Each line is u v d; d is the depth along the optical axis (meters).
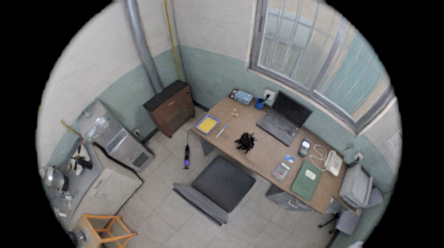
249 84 1.246
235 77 1.282
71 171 0.817
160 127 1.681
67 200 0.656
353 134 0.806
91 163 0.854
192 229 1.388
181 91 1.556
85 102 0.830
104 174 0.937
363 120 0.709
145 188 1.624
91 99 0.876
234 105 1.298
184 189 0.821
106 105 1.071
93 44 0.543
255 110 1.270
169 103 1.522
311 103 0.947
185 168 1.733
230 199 1.161
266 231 1.354
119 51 0.820
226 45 1.006
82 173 0.822
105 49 0.684
